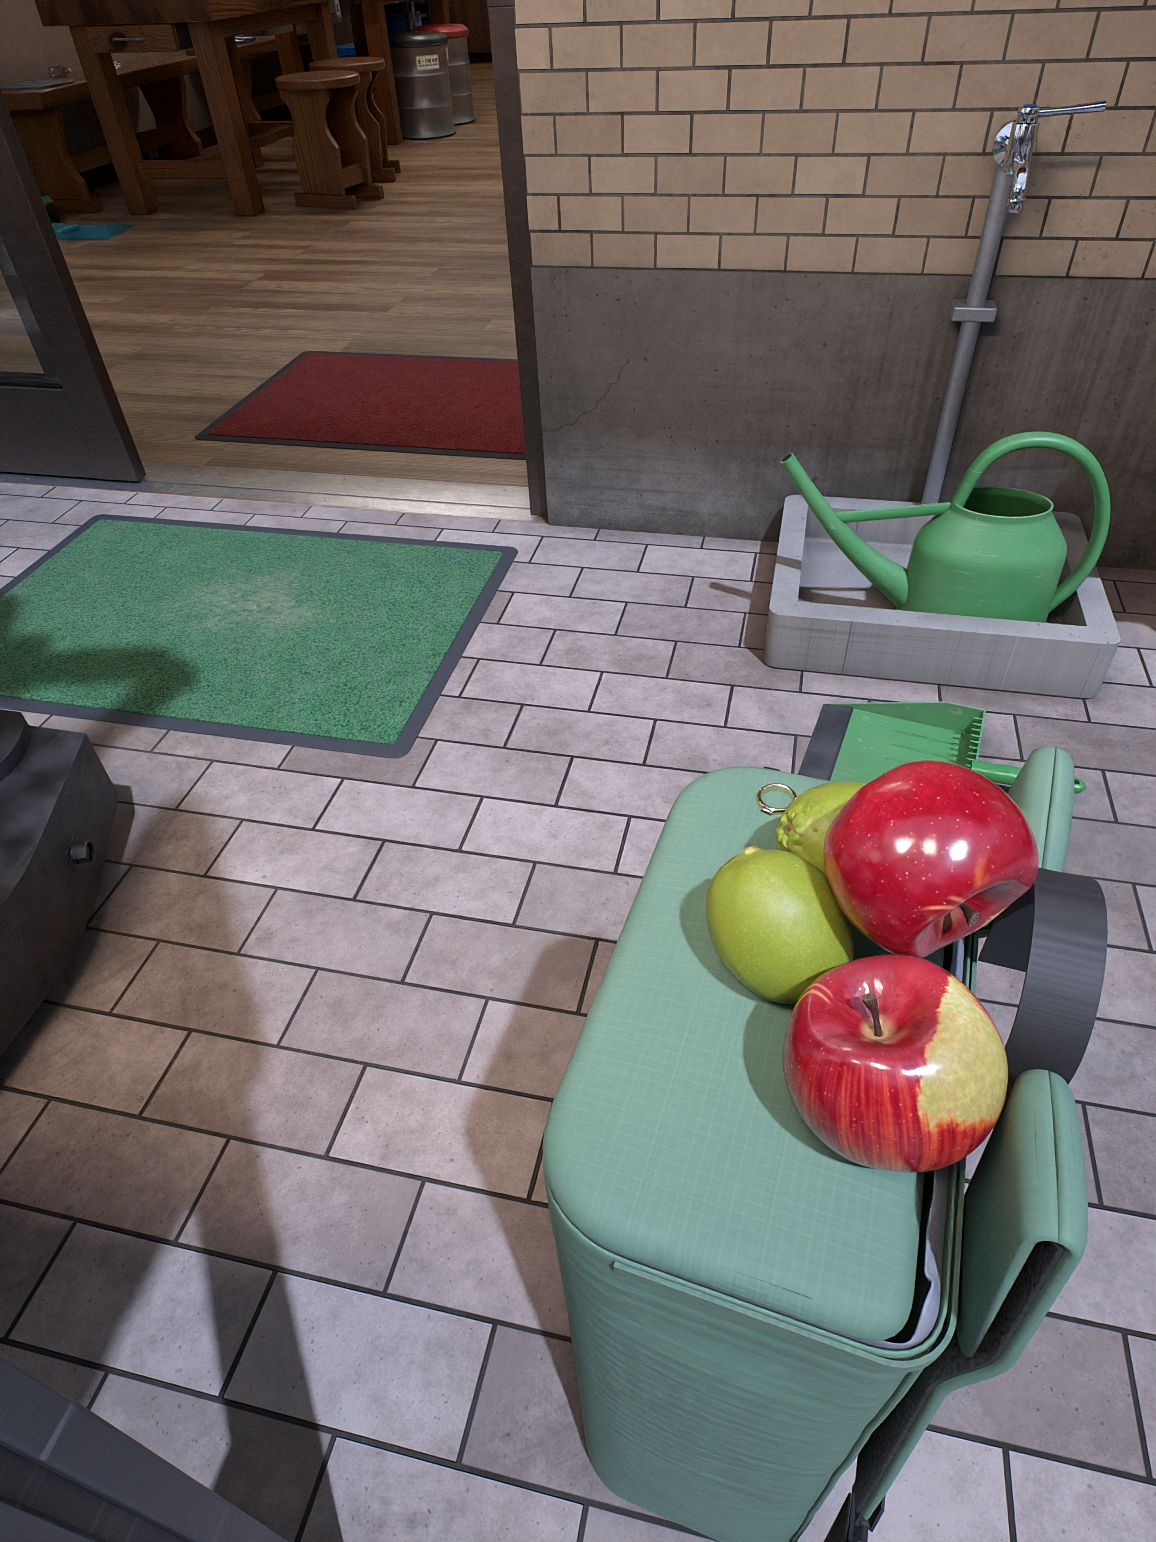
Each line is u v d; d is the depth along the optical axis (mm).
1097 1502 667
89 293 3081
